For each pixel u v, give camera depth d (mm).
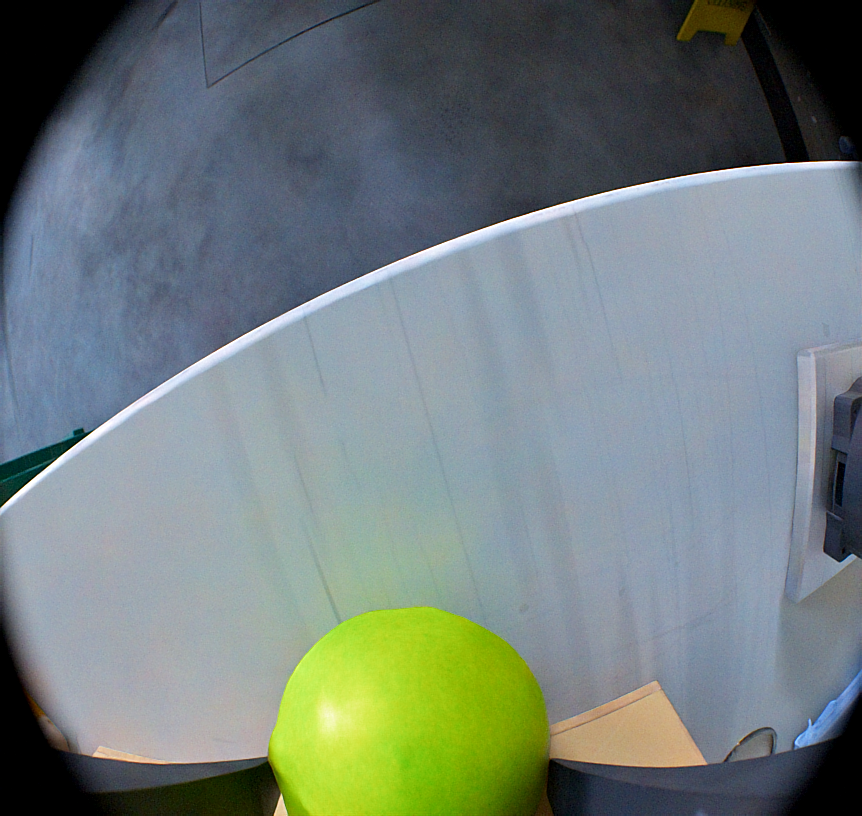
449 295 110
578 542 120
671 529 120
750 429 116
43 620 124
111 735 133
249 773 69
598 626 124
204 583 120
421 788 61
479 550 119
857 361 103
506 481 117
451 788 63
